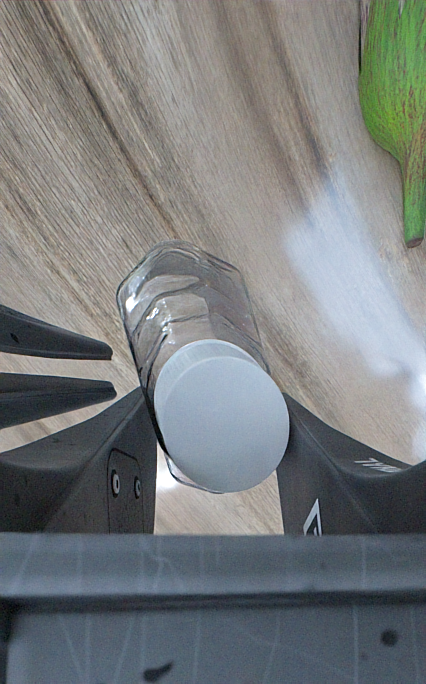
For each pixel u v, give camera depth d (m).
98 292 0.358
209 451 0.104
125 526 0.095
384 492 0.059
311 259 0.326
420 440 0.364
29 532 0.053
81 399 0.124
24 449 0.075
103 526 0.079
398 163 0.303
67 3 0.313
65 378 0.134
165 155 0.321
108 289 0.356
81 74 0.319
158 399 0.108
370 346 0.342
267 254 0.329
